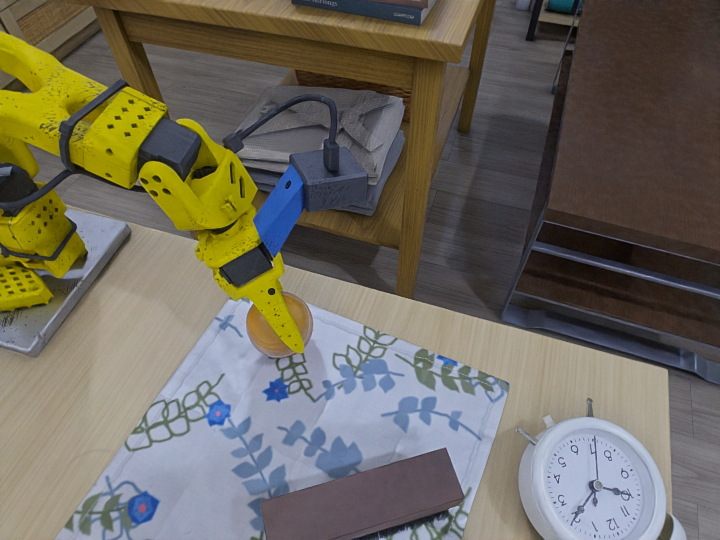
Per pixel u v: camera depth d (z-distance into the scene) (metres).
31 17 1.948
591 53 1.315
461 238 1.497
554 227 1.304
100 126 0.274
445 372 0.414
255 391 0.405
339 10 0.726
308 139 1.159
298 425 0.388
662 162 1.043
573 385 0.406
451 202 1.591
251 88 2.007
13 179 0.364
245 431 0.385
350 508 0.298
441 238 1.498
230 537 0.339
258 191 1.268
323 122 1.174
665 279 1.002
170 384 0.410
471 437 0.380
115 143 0.273
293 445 0.378
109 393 0.407
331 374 0.415
